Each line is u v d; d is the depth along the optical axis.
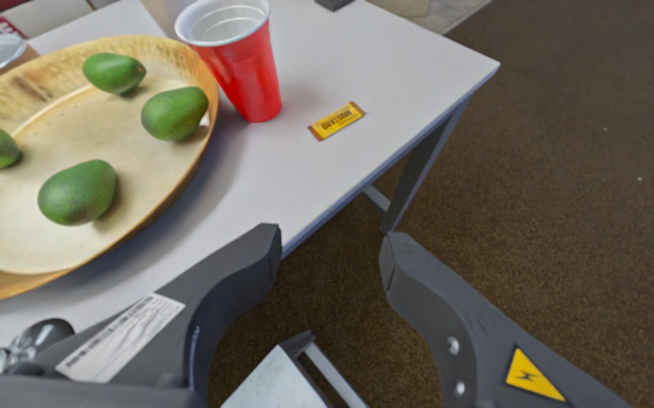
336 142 0.303
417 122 0.306
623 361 0.799
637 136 1.177
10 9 0.506
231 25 0.276
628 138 1.176
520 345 0.059
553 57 1.474
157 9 0.339
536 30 1.603
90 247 0.264
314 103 0.337
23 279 0.241
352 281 0.982
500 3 1.775
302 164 0.292
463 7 1.804
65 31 0.490
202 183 0.291
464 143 1.242
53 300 0.241
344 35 0.404
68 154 0.331
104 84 0.345
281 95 0.350
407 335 0.882
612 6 1.650
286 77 0.367
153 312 0.061
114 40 0.374
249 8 0.260
